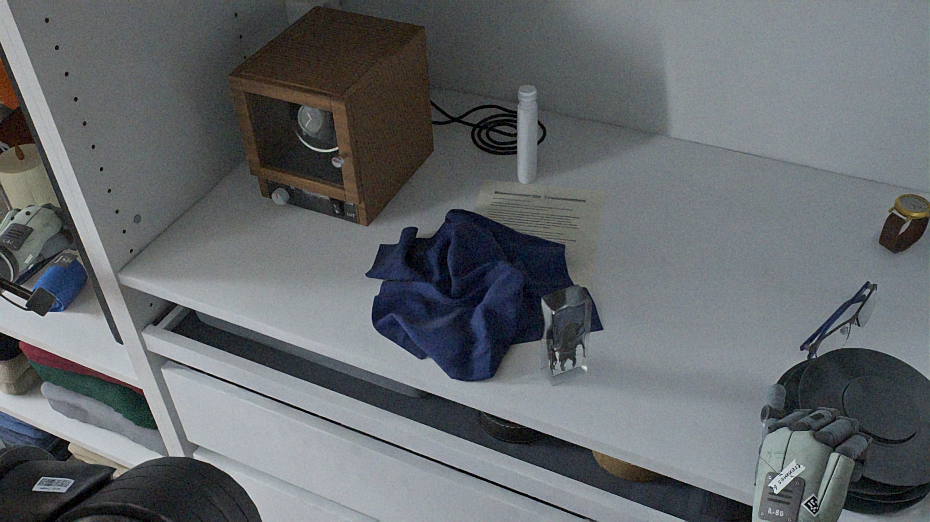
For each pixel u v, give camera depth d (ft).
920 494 2.795
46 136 3.435
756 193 4.057
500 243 3.864
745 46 3.973
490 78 4.684
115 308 4.020
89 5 3.360
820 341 3.251
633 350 3.395
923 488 2.808
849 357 3.009
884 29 3.670
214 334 4.117
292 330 3.554
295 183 3.962
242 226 4.050
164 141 3.908
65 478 1.664
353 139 3.672
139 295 4.023
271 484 4.465
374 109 3.761
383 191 4.026
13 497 1.620
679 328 3.467
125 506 1.558
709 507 3.311
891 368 2.992
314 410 3.817
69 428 5.276
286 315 3.617
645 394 3.237
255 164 4.004
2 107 6.060
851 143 4.028
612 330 3.476
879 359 3.013
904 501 2.832
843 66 3.835
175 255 3.922
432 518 3.931
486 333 3.392
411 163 4.203
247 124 3.867
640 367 3.331
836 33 3.765
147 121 3.785
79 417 5.232
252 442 4.251
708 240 3.837
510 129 4.525
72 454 6.050
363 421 3.697
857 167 4.085
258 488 4.527
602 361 3.361
